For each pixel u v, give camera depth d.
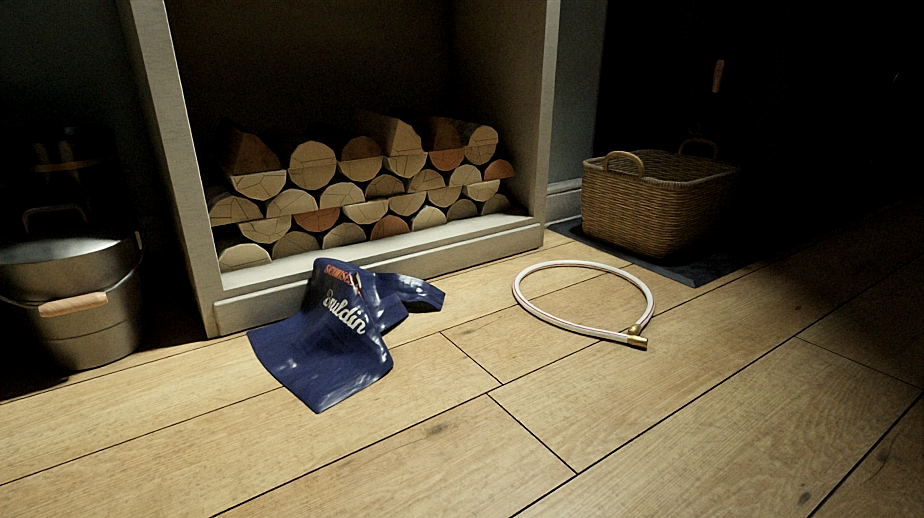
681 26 1.395
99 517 0.549
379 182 1.079
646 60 1.507
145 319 0.872
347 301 0.832
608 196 1.247
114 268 0.779
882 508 0.565
